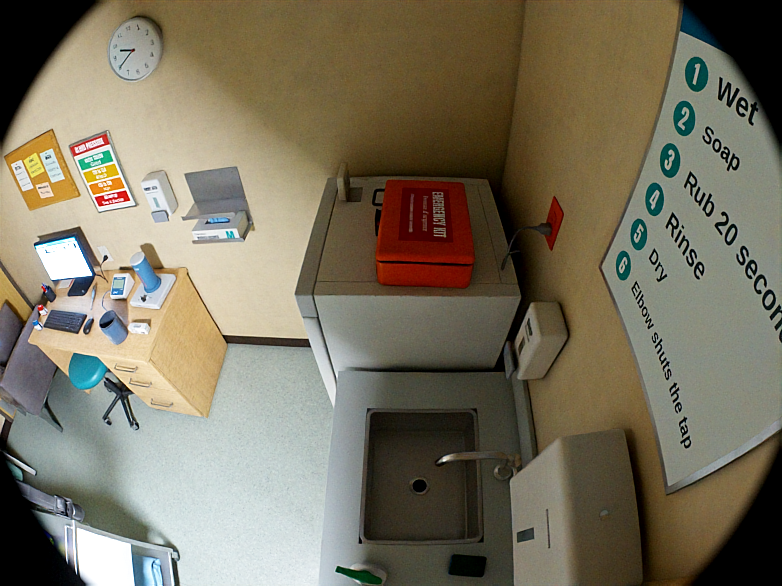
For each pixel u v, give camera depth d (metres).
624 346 0.557
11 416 1.763
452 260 0.919
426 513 1.067
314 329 1.113
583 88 0.633
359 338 1.140
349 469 1.023
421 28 0.963
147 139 1.236
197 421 2.008
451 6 0.894
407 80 1.114
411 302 1.003
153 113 1.147
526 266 1.139
